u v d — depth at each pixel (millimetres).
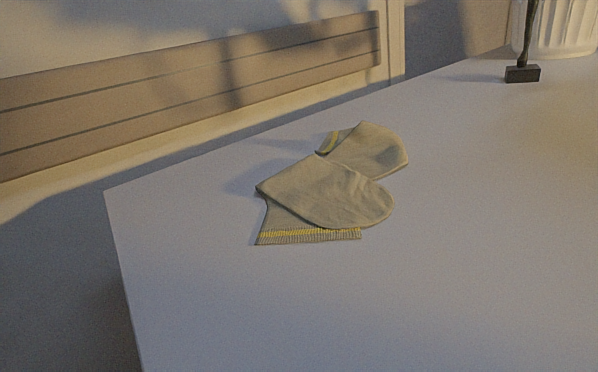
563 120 380
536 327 159
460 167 318
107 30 497
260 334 182
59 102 466
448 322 169
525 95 487
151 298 223
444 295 185
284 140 479
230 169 411
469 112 458
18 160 458
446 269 203
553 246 205
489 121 415
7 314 531
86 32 483
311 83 728
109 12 492
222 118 655
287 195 312
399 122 468
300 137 479
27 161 464
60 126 475
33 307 551
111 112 509
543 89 499
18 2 430
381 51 872
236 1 602
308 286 209
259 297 207
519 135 362
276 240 256
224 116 656
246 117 687
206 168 428
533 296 175
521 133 366
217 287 222
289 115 753
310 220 270
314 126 517
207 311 204
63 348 601
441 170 319
